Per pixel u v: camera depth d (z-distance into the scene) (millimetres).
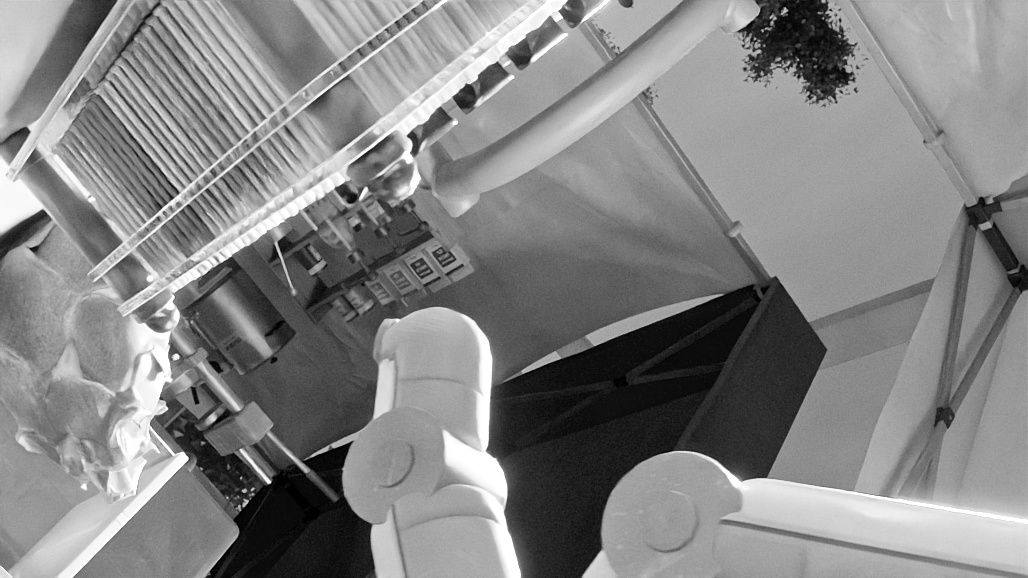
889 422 2459
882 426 2435
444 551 158
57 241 428
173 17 197
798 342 3500
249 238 222
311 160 185
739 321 3709
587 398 4228
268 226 207
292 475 5533
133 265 252
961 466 2608
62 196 246
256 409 2566
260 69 176
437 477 164
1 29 164
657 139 3448
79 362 410
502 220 3985
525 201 3920
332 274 4607
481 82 347
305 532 5617
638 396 4127
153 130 210
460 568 156
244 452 2655
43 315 410
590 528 3980
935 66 2913
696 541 128
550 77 3544
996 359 2907
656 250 3750
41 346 408
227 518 959
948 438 2606
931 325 2712
